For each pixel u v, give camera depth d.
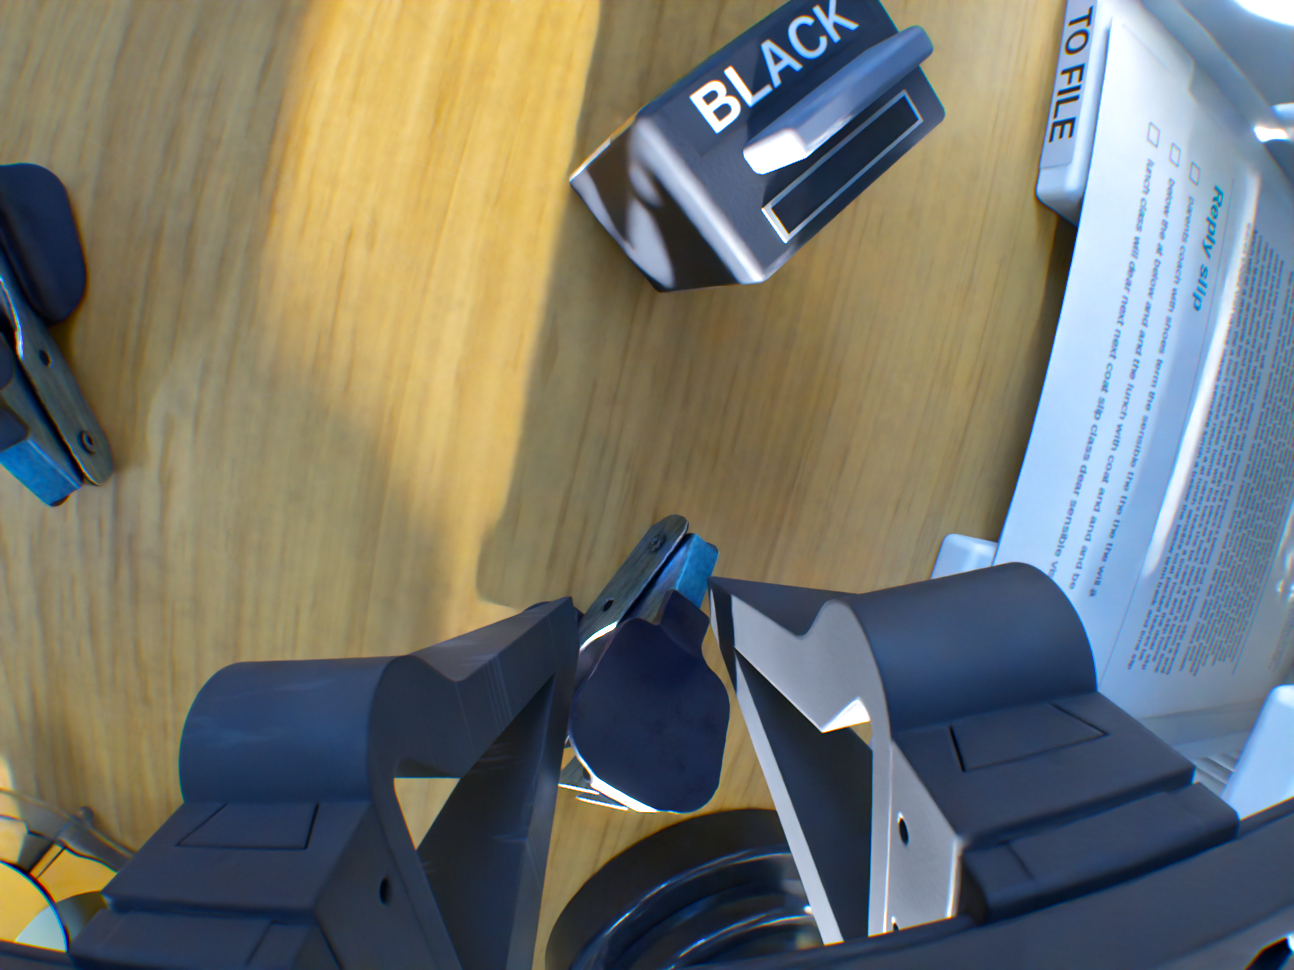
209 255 0.100
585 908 0.155
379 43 0.100
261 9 0.091
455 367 0.121
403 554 0.126
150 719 0.114
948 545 0.171
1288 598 0.261
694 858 0.154
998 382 0.169
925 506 0.170
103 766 0.112
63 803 0.110
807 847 0.076
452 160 0.111
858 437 0.157
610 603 0.140
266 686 0.052
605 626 0.128
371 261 0.111
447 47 0.105
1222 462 0.200
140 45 0.085
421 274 0.114
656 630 0.113
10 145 0.081
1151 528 0.190
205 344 0.103
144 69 0.087
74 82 0.083
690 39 0.119
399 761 0.053
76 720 0.108
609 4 0.112
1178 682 0.226
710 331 0.137
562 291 0.124
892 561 0.170
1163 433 0.180
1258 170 0.178
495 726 0.076
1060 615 0.050
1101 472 0.172
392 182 0.108
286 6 0.093
